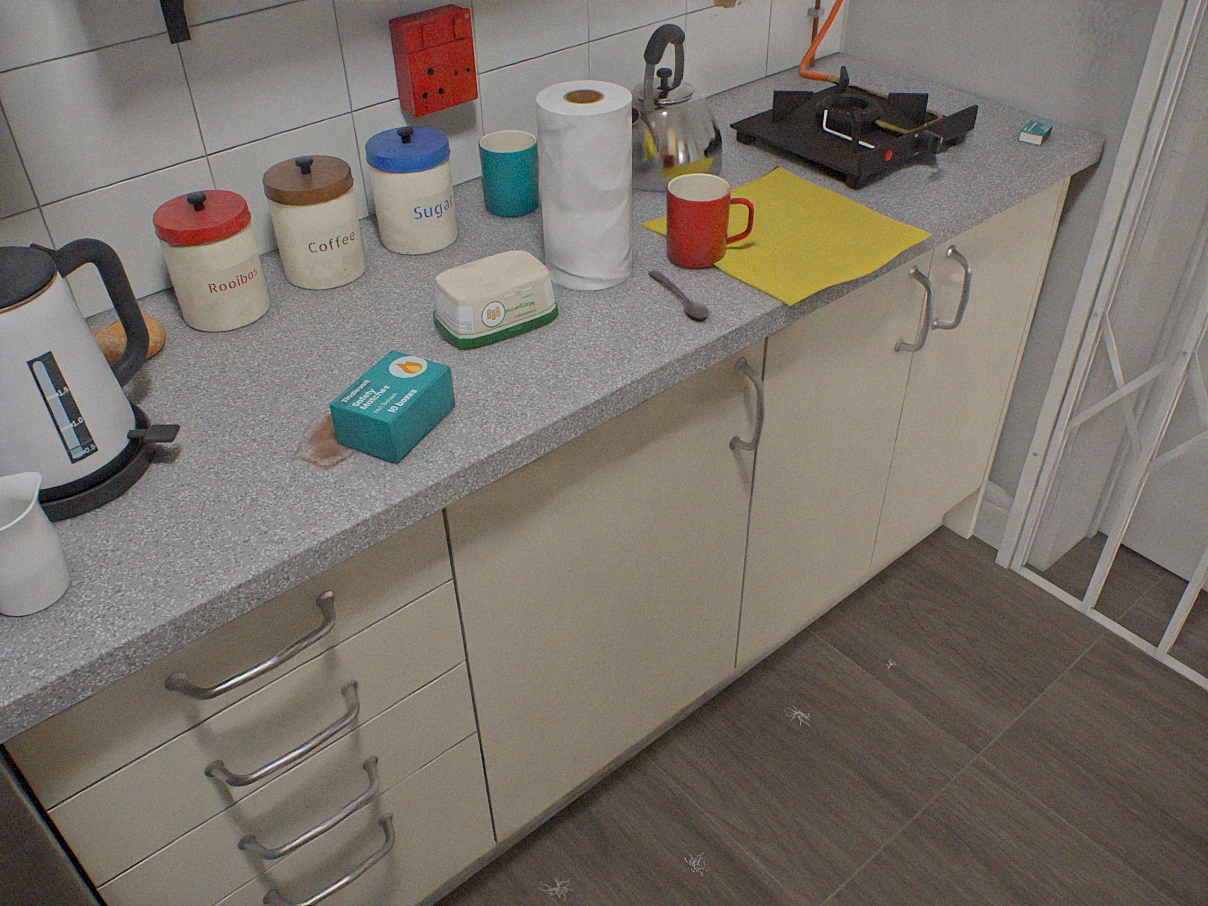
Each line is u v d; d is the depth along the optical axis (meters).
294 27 1.279
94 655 0.870
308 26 1.290
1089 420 1.924
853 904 1.623
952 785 1.782
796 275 1.331
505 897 1.643
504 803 1.502
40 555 0.882
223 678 1.030
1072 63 1.669
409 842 1.389
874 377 1.615
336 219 1.278
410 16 1.356
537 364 1.188
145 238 1.284
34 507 0.868
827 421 1.584
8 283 0.908
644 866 1.680
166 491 1.030
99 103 1.174
